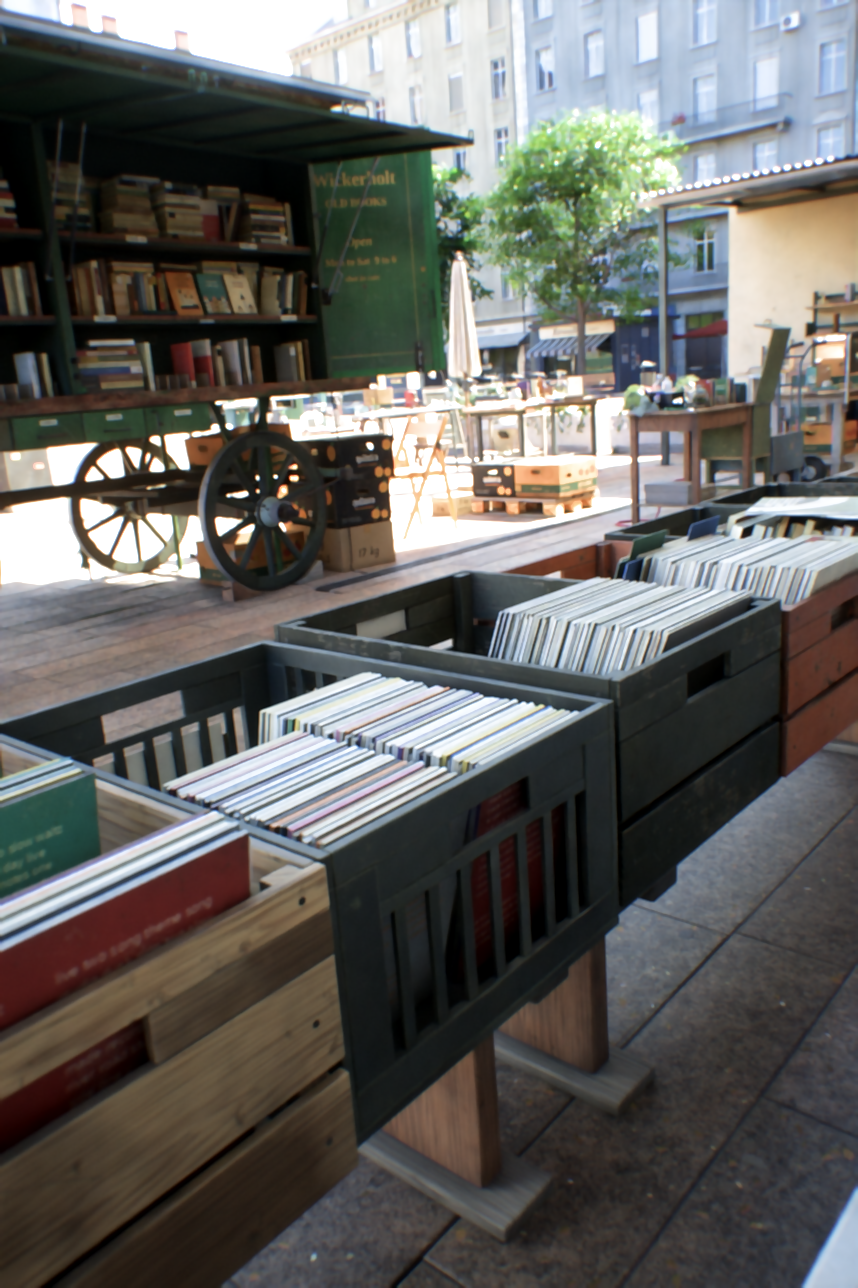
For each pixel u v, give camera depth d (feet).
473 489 25.685
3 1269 1.856
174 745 4.381
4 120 13.153
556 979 3.796
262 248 16.616
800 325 36.472
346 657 4.331
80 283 14.422
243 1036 2.244
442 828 2.865
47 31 12.212
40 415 13.459
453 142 14.494
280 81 14.917
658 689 3.766
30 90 11.620
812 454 25.945
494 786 3.019
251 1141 2.321
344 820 2.762
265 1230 2.368
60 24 12.507
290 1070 2.370
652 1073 4.922
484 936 3.425
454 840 3.055
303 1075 2.406
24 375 14.208
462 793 2.901
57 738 3.950
